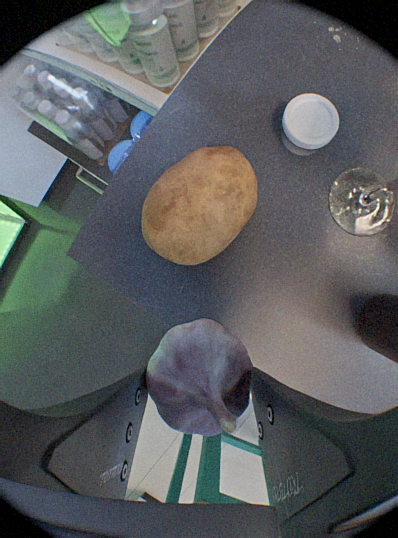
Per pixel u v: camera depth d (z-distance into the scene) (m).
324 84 0.222
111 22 0.263
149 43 0.264
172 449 1.206
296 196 0.229
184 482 1.208
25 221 1.180
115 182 0.243
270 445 0.100
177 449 1.204
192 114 0.234
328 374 0.233
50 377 1.248
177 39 0.301
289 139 0.207
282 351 0.235
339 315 0.230
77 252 0.249
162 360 0.119
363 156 0.222
